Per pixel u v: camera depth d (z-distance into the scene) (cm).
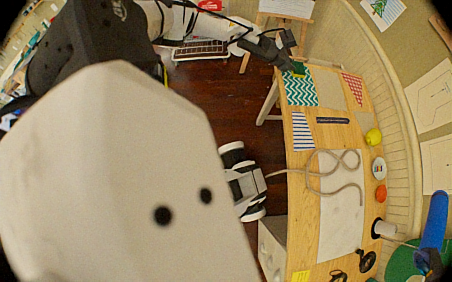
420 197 30.1
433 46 16.5
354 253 44.9
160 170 5.3
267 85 143.9
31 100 6.3
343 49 75.2
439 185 22.3
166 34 28.4
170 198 5.2
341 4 59.1
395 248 36.9
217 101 139.9
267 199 122.3
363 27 49.8
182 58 151.6
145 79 6.9
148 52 13.1
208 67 148.3
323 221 48.8
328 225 48.4
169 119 6.4
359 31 55.3
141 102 5.6
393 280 27.4
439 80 19.2
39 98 6.9
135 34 11.0
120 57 9.2
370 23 45.4
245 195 61.0
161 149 5.6
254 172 64.8
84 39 6.0
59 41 5.9
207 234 5.6
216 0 85.9
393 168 48.5
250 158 129.3
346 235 47.1
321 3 79.8
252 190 59.7
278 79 60.6
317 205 50.1
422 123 31.5
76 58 6.5
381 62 47.5
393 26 32.3
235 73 146.6
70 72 7.0
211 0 86.0
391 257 34.6
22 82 82.1
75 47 6.1
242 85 143.6
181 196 5.5
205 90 142.4
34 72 6.8
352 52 67.8
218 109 138.2
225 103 139.5
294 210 50.0
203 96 141.0
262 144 131.7
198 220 5.6
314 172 52.7
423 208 28.2
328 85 60.6
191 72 147.1
